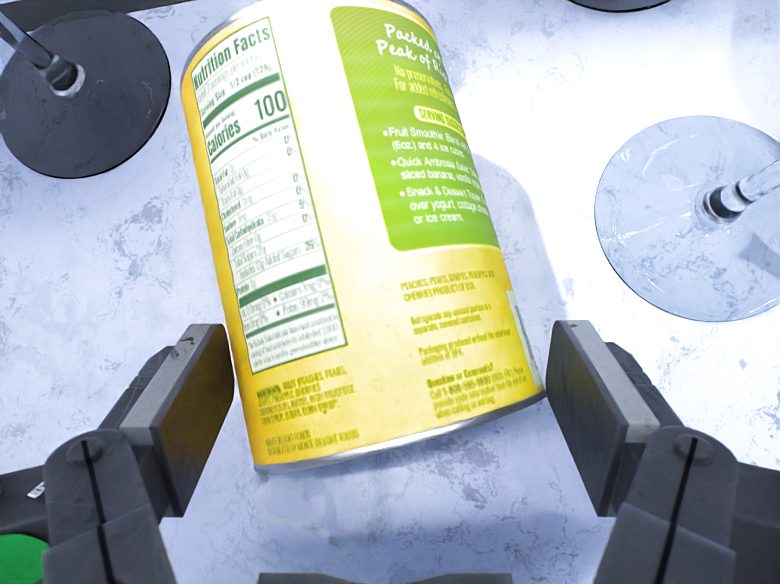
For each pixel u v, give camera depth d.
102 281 0.189
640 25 0.188
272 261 0.109
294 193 0.108
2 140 0.203
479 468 0.167
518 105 0.187
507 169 0.183
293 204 0.108
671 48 0.185
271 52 0.114
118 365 0.183
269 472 0.110
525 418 0.168
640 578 0.055
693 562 0.056
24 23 0.211
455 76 0.191
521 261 0.177
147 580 0.056
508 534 0.162
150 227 0.191
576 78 0.187
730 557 0.057
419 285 0.105
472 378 0.103
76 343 0.186
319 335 0.103
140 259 0.189
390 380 0.100
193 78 0.127
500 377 0.107
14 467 0.180
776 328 0.166
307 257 0.106
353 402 0.100
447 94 0.131
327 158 0.108
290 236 0.108
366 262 0.104
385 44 0.119
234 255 0.116
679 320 0.169
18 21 0.211
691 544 0.058
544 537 0.161
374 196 0.107
